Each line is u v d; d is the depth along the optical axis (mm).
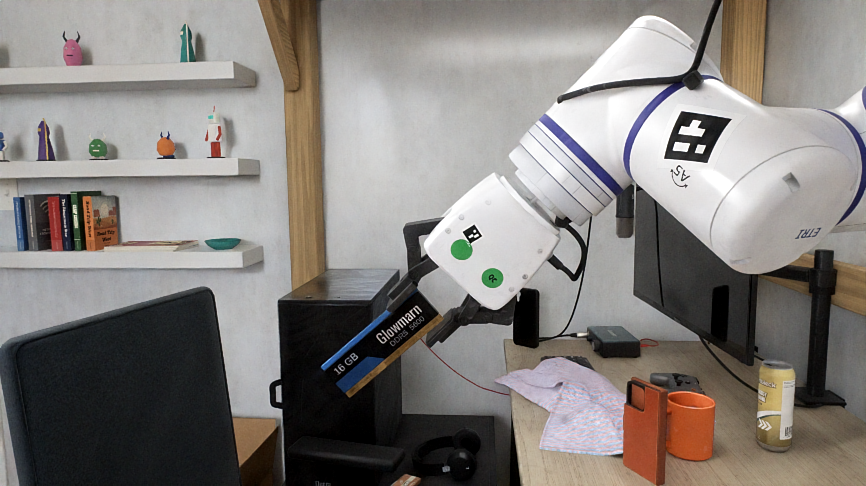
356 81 1864
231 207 1946
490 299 565
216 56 1894
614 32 1781
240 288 1975
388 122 1870
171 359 1043
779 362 1082
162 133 1938
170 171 1774
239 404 2023
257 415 2022
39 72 1774
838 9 1329
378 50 1847
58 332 850
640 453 978
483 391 1943
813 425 1168
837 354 1336
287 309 1315
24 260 1848
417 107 1857
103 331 919
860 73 1252
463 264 555
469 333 1925
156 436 1006
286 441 1351
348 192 1906
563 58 1802
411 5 1823
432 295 1921
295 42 1773
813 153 368
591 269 1867
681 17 1759
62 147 1973
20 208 1856
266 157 1917
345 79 1866
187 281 1989
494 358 1927
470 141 1854
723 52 1732
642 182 468
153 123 1937
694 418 1018
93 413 885
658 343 1663
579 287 1737
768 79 1655
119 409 935
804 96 1470
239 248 1866
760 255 400
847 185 385
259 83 1891
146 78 1748
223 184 1939
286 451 1354
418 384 1959
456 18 1816
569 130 496
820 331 1278
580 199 505
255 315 1981
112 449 911
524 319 1719
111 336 932
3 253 1851
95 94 1943
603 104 486
